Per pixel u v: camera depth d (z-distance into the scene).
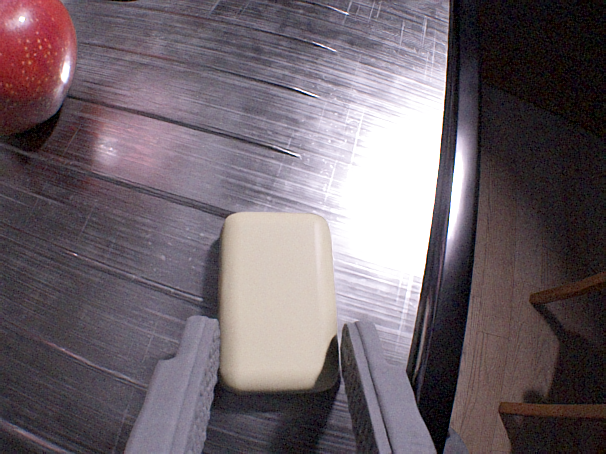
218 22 0.220
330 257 0.154
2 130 0.146
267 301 0.141
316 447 0.140
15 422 0.125
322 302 0.145
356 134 0.199
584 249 1.203
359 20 0.237
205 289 0.159
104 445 0.129
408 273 0.173
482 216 1.189
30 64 0.132
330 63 0.217
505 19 1.661
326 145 0.194
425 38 0.239
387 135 0.202
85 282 0.152
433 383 0.150
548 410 0.788
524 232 1.190
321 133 0.196
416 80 0.221
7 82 0.127
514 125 1.372
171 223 0.168
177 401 0.093
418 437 0.086
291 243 0.151
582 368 1.032
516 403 0.908
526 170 1.294
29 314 0.143
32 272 0.150
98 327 0.146
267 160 0.186
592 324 1.095
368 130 0.201
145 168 0.176
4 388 0.129
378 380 0.106
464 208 0.184
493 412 0.954
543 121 1.413
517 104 1.423
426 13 0.251
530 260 1.153
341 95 0.208
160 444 0.079
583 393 1.000
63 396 0.133
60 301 0.148
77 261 0.155
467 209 0.184
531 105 1.437
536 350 1.039
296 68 0.212
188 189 0.175
